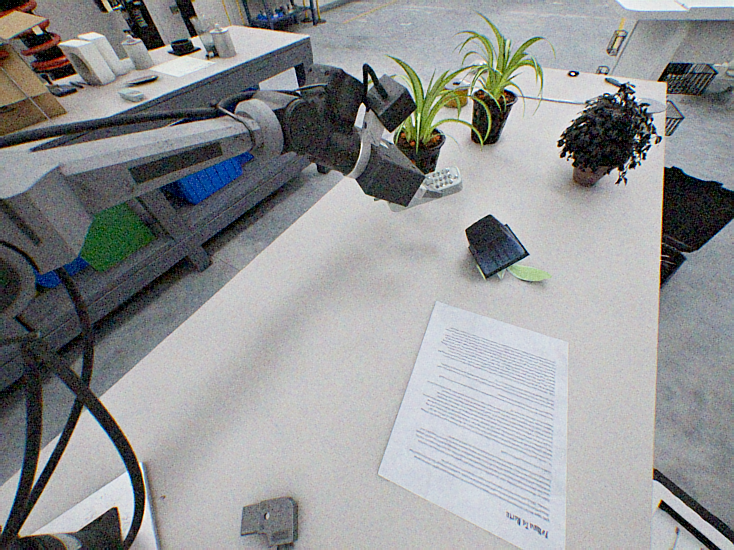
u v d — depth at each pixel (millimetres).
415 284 558
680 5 1304
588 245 596
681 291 1514
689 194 1503
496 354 464
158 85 1323
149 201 1376
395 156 423
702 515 791
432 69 3705
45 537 285
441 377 446
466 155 829
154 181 220
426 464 378
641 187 702
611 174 739
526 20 4907
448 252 604
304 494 366
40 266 170
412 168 418
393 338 491
